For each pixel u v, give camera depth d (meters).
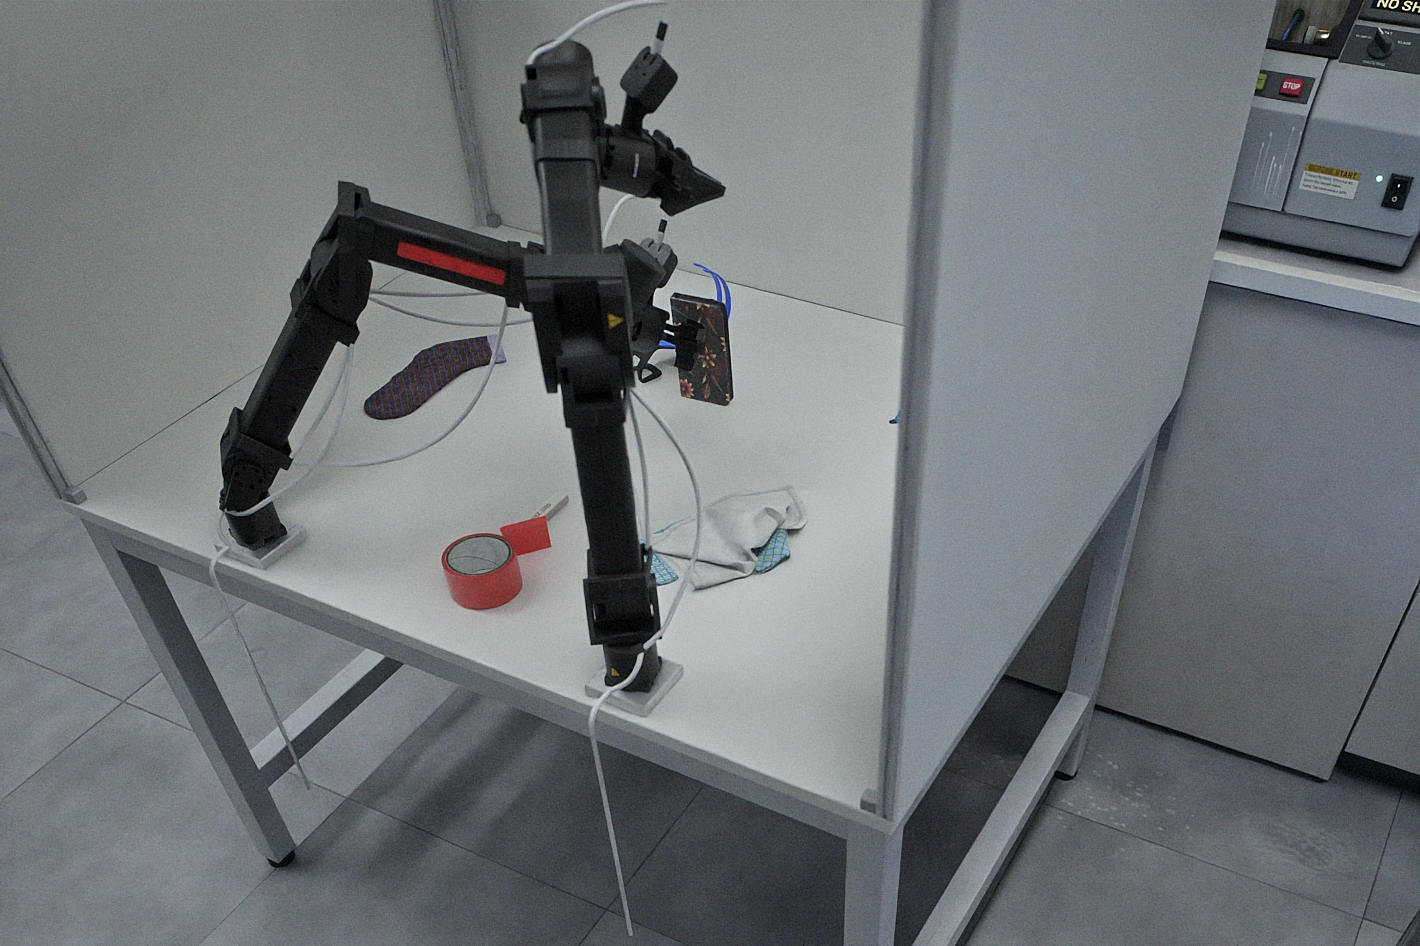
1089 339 1.288
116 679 2.668
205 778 2.482
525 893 2.286
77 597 2.843
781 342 1.961
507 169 2.146
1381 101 1.653
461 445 1.795
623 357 1.165
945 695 1.308
